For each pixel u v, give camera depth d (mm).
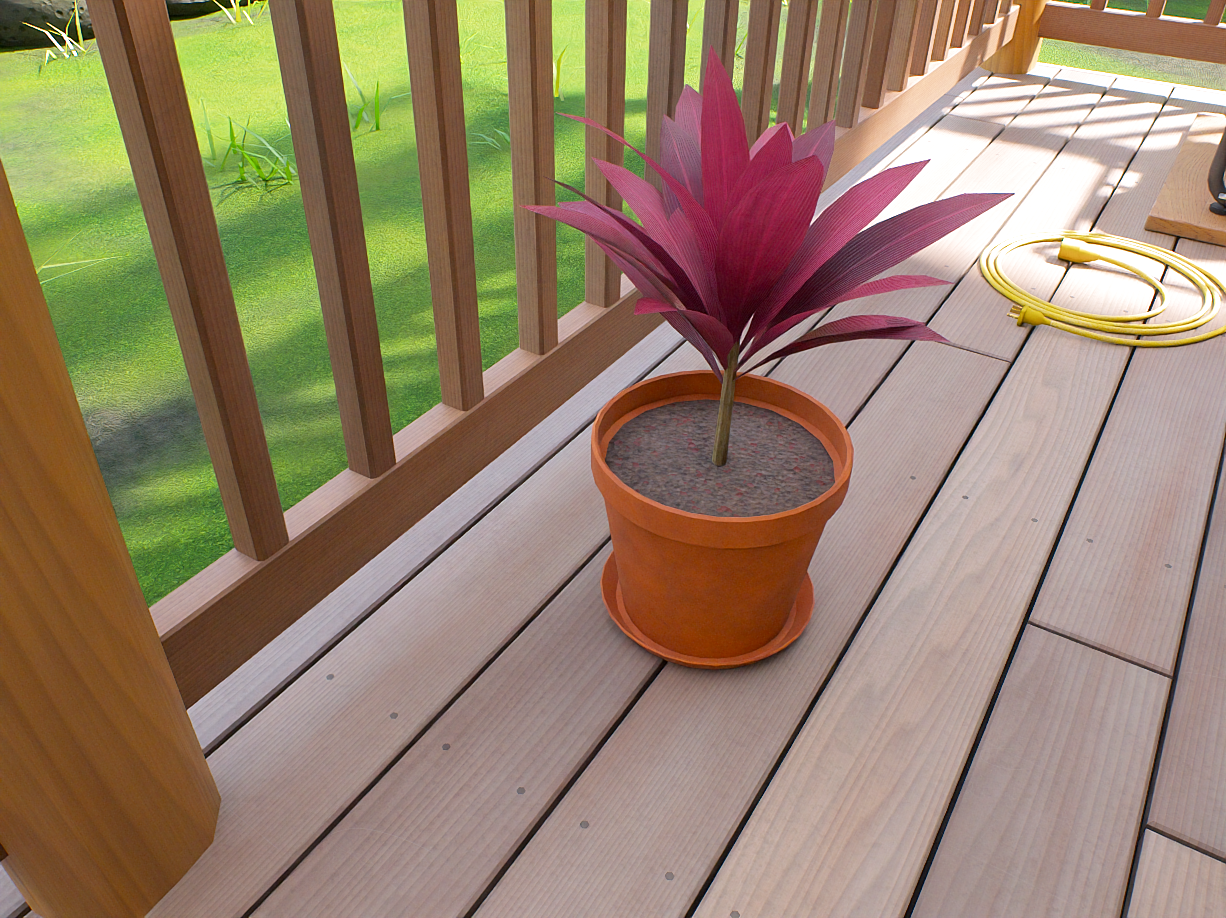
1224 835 826
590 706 921
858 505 1168
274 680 939
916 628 1010
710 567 868
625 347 1255
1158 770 880
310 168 745
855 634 1032
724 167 811
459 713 912
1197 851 816
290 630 990
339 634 989
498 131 2209
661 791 850
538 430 1279
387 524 945
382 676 945
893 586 1059
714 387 1019
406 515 967
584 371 1182
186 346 710
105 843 697
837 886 783
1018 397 1365
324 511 871
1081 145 2209
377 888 774
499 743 886
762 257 759
